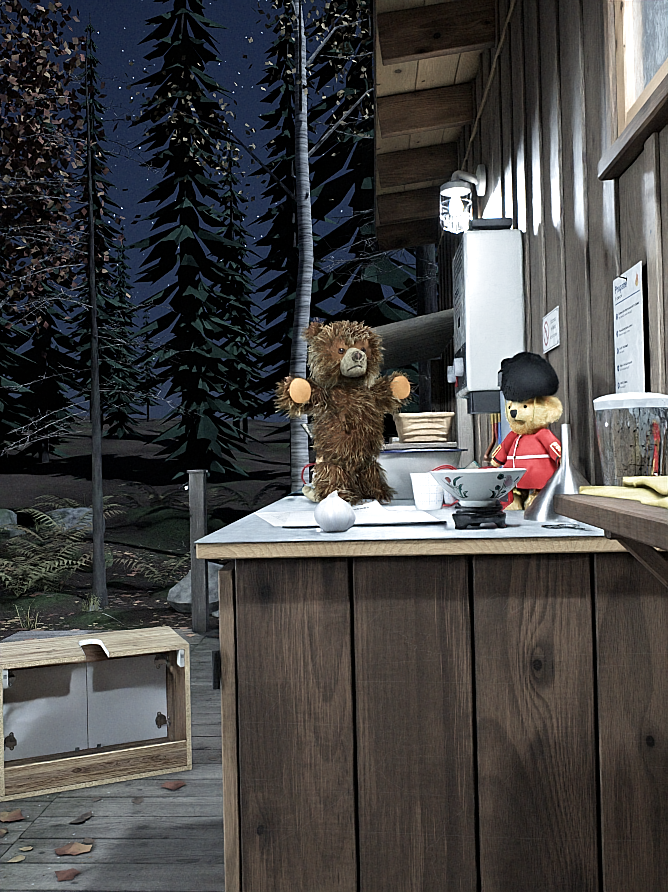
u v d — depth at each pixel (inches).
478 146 115.00
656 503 25.66
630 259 49.79
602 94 54.86
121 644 111.25
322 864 38.10
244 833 38.30
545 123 72.80
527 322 81.71
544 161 73.59
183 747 110.23
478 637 37.83
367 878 37.98
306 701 38.21
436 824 37.85
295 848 38.17
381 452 65.03
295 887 38.15
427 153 144.29
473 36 97.74
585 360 59.67
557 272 67.98
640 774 37.40
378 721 38.03
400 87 119.40
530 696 37.69
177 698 115.18
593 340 58.58
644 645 37.45
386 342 141.80
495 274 82.54
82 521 361.49
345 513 40.22
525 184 81.47
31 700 114.71
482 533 38.53
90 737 117.61
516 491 53.14
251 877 38.26
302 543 37.50
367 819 38.01
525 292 82.39
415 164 144.38
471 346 82.59
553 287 71.18
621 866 37.40
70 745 116.56
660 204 44.34
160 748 109.08
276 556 37.57
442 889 37.80
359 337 59.28
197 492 197.35
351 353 57.76
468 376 82.71
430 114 121.12
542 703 37.66
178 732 114.96
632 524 23.61
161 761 109.09
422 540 37.23
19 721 114.07
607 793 37.47
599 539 36.82
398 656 38.01
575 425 64.54
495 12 97.10
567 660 37.62
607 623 37.54
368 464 60.48
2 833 92.66
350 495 58.23
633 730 37.44
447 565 37.94
